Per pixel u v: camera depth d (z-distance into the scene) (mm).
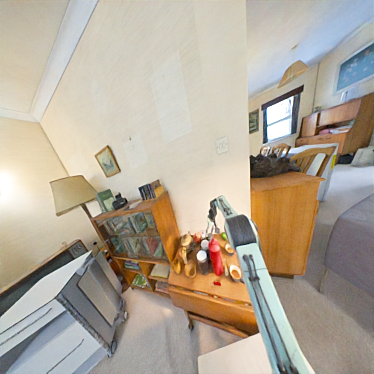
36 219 1131
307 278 891
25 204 1077
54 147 1314
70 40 730
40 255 1125
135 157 925
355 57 2010
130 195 1136
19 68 790
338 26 1665
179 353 774
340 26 1683
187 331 859
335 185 1769
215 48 511
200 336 811
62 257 1068
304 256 794
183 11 503
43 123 1213
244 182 686
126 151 936
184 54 559
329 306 729
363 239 528
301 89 2885
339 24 1630
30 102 1044
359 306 689
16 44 681
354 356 562
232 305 450
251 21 1094
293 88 2939
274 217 767
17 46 690
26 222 1070
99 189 1303
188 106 640
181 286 575
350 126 2050
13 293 801
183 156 767
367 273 540
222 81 545
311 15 1292
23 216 1057
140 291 1303
